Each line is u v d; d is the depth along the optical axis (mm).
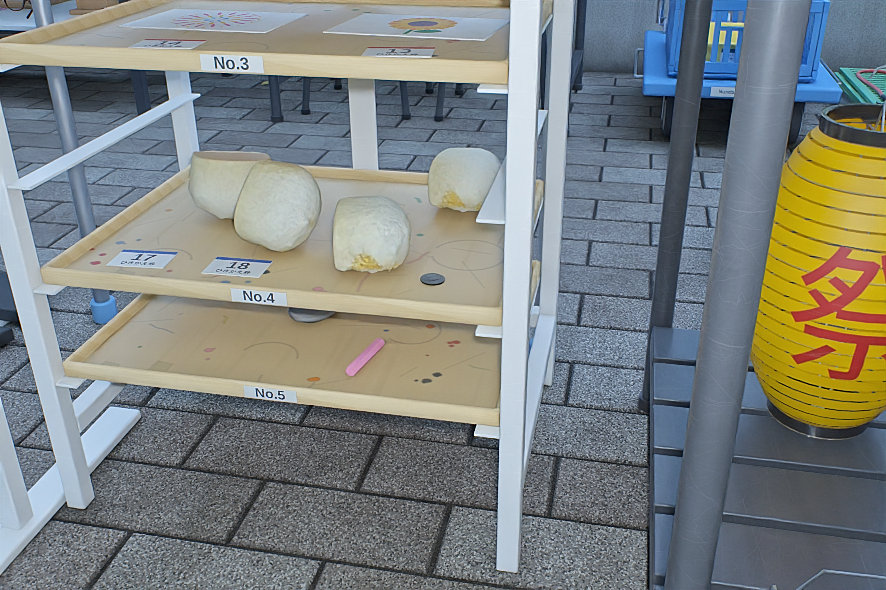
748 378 872
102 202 1667
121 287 768
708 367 434
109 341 880
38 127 2126
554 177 961
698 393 445
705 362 435
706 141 1975
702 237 1492
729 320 418
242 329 899
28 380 1106
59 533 856
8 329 1176
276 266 803
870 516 691
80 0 2286
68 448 851
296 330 896
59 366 824
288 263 809
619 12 2510
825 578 633
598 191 1694
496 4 895
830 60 2450
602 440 983
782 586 627
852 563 646
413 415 764
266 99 2346
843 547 661
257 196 799
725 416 442
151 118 911
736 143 385
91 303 1228
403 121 2145
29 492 892
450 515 878
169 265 807
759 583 630
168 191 980
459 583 793
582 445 975
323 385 804
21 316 789
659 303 968
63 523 869
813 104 2249
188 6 915
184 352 859
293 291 734
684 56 849
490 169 895
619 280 1346
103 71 2665
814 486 724
